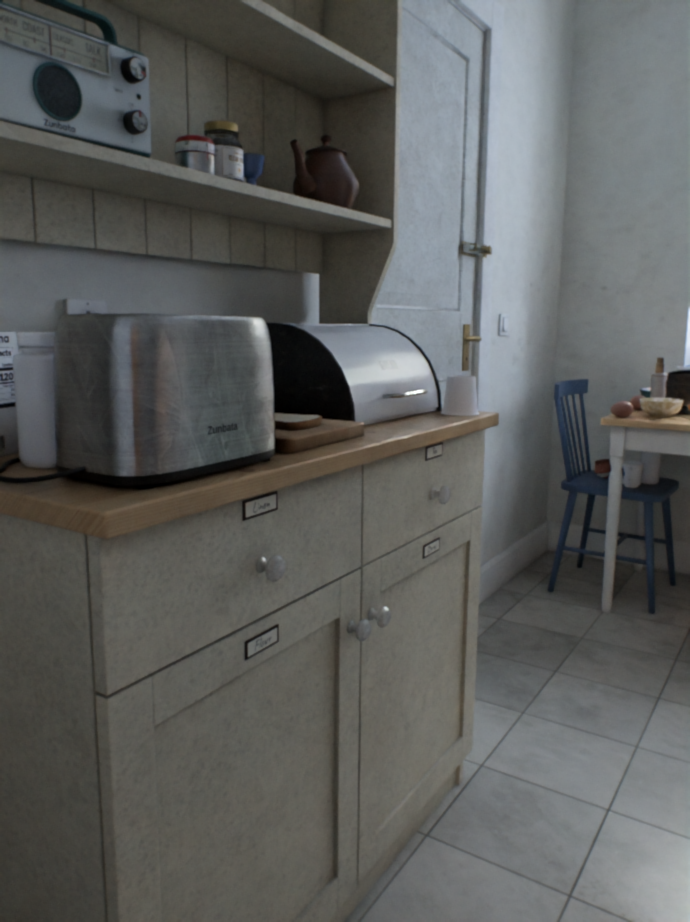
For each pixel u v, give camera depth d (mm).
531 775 1753
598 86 3139
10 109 886
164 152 1282
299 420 1129
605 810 1627
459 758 1633
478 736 1919
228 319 879
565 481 2930
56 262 1163
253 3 1172
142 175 1057
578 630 2595
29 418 900
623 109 3098
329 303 1723
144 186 1140
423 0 2057
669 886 1407
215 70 1365
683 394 2695
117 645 766
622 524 3339
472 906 1355
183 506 792
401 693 1369
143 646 797
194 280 1420
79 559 753
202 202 1285
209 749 920
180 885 899
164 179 1085
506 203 2712
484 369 2635
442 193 2275
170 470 815
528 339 3062
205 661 885
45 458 908
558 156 3152
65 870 850
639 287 3161
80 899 841
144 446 792
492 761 1809
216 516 876
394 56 1547
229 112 1407
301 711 1089
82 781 806
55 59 921
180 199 1256
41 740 840
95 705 778
